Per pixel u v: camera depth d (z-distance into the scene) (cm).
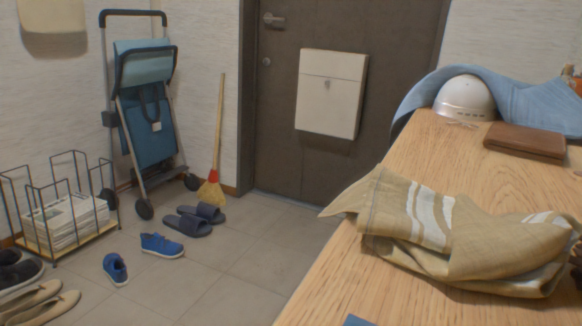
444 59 155.6
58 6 156.4
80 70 180.9
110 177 197.0
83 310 138.4
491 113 65.4
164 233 187.2
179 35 208.3
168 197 221.4
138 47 177.8
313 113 194.7
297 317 21.1
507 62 146.5
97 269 159.5
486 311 22.6
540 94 71.4
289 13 192.2
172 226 190.5
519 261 23.1
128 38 202.2
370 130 193.7
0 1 144.5
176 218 195.8
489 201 36.5
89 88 187.4
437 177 41.1
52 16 155.2
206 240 184.2
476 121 65.1
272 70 206.6
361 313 21.7
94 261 164.1
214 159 213.0
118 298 145.1
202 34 201.8
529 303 23.5
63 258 164.6
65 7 159.6
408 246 26.3
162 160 222.6
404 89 180.0
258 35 202.8
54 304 139.4
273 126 217.8
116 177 215.7
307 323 20.8
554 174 44.3
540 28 138.7
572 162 48.7
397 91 181.7
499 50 146.4
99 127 197.8
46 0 151.9
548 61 140.8
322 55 182.8
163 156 207.7
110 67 195.9
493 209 35.0
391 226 26.3
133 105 190.7
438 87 72.1
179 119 228.0
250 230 195.0
